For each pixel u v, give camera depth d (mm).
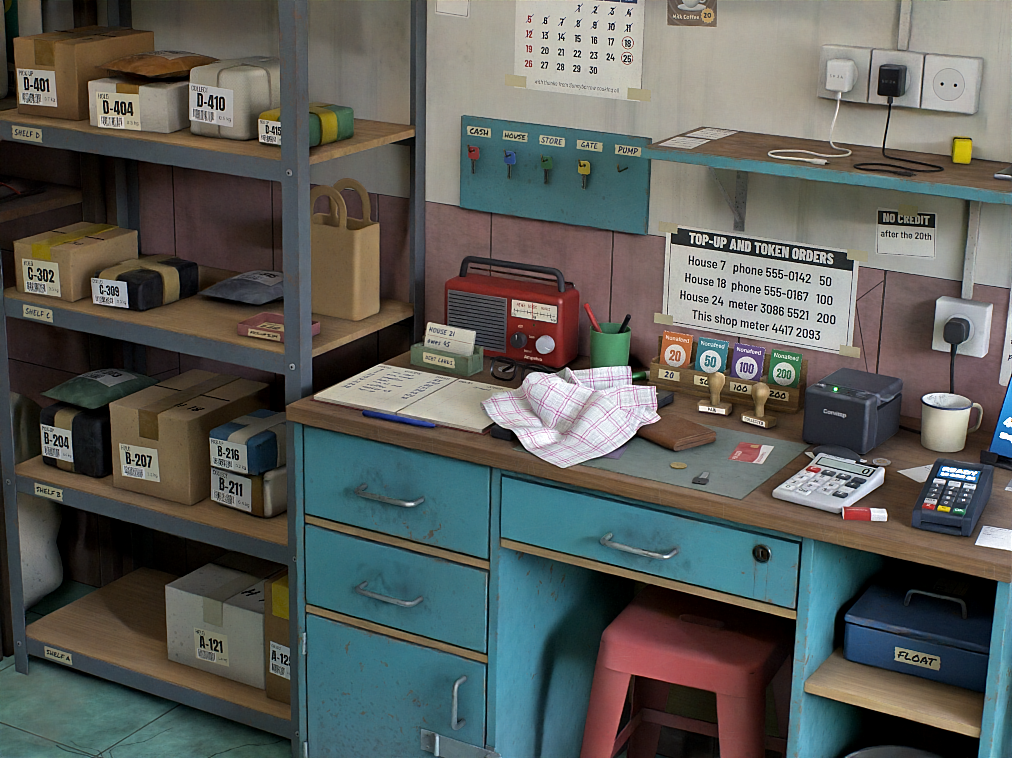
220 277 3686
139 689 3623
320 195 3379
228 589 3591
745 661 2903
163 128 3303
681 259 3225
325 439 3065
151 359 3926
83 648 3699
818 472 2773
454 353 3253
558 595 3162
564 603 3188
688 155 2917
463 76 3357
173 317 3411
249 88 3224
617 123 3224
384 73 3441
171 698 3584
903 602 2822
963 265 2975
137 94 3300
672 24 3120
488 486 2923
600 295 3330
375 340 3612
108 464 3618
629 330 3228
